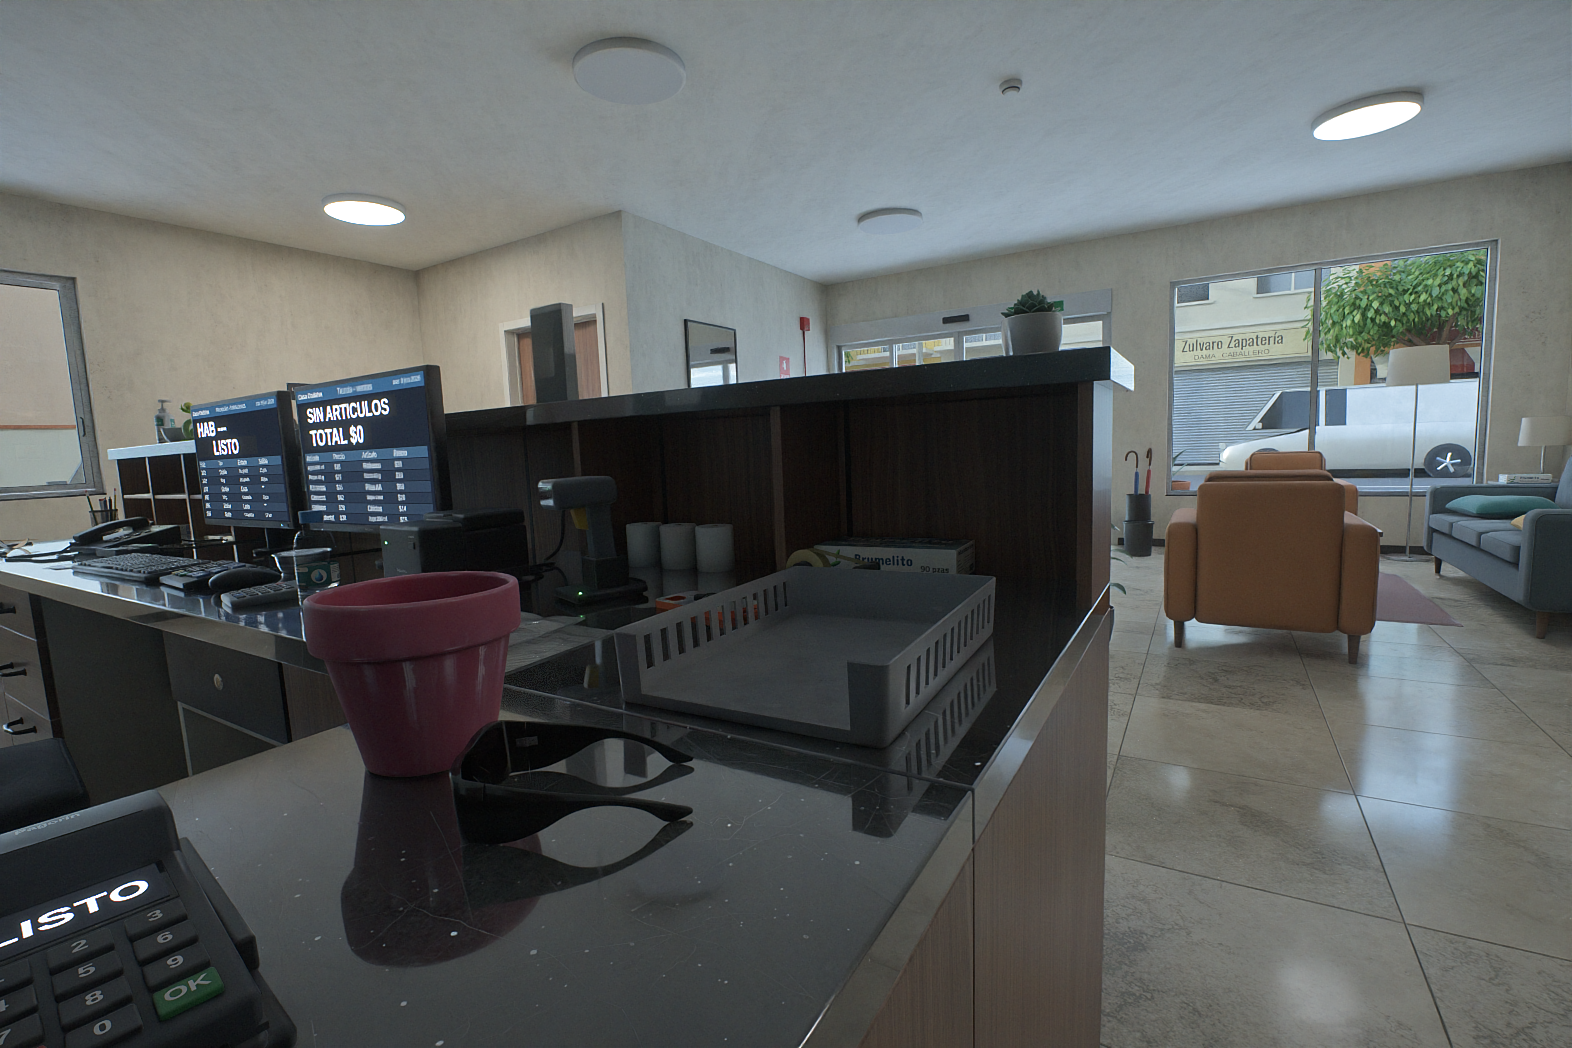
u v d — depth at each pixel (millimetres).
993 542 1123
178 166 3913
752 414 1308
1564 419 4531
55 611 1665
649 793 452
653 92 3284
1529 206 4782
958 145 4138
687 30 2885
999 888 505
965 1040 442
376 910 342
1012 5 2798
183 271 4888
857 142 4044
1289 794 1937
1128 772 2112
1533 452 4924
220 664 1080
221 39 2772
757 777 468
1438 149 4403
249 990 240
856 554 1076
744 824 410
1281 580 3018
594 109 3520
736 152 4115
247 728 1055
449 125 3612
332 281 5740
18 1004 226
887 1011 326
